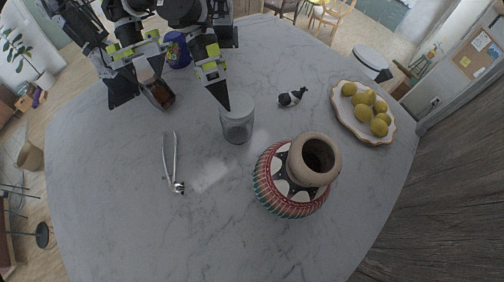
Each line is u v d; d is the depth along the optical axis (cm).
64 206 28.2
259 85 51.6
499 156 12.1
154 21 238.7
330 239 32.5
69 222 26.8
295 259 30.3
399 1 281.3
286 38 68.0
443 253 13.9
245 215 34.1
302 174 18.6
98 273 23.1
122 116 42.7
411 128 50.9
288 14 274.9
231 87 50.3
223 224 32.8
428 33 282.1
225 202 35.0
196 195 35.1
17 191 81.7
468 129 24.4
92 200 30.7
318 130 45.6
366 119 44.3
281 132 44.2
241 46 61.6
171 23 17.2
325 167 22.5
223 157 39.7
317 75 57.0
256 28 70.4
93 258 24.5
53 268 64.6
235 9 268.0
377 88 58.8
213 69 20.8
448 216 17.8
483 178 14.1
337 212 35.5
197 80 50.9
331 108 50.0
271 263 29.8
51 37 175.4
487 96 20.5
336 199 36.9
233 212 34.2
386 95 57.6
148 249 28.3
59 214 26.9
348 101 51.4
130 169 35.9
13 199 75.9
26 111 131.1
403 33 345.9
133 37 26.9
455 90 85.4
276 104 48.5
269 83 52.4
